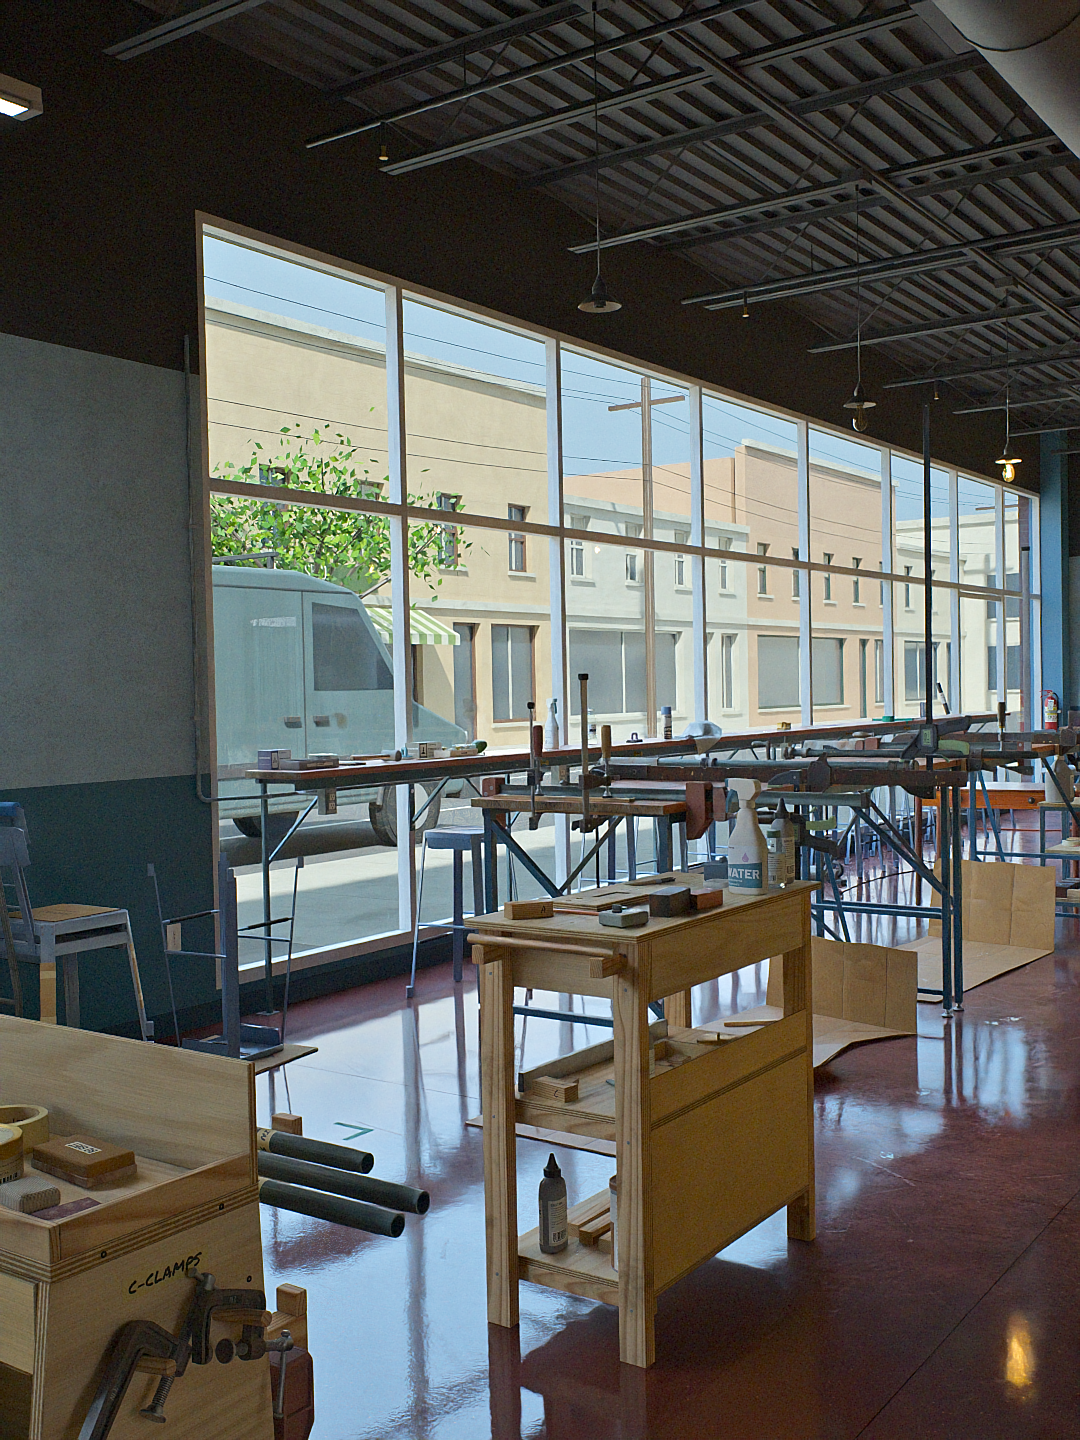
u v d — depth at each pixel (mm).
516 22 6037
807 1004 3599
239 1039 5393
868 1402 2801
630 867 7800
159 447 5897
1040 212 7798
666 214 8574
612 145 7499
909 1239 3613
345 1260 3554
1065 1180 4013
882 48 6456
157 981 5888
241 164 6266
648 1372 2942
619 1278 2987
